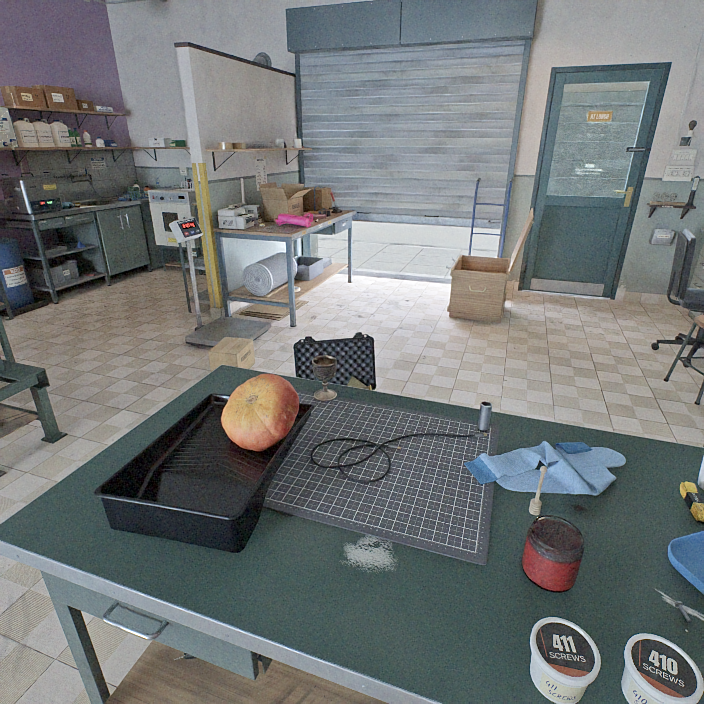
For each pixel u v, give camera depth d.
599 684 0.613
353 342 2.635
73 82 5.044
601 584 0.753
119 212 5.078
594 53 4.005
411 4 4.092
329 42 4.430
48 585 0.934
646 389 2.987
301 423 1.044
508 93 4.250
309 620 0.695
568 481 0.965
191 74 3.384
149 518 0.814
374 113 4.698
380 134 4.746
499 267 4.439
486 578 0.763
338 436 1.125
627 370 3.238
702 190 4.121
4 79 4.388
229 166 3.967
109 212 4.954
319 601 0.723
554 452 1.024
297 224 3.928
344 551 0.812
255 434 0.958
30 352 3.490
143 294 4.834
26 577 1.684
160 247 5.599
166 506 0.784
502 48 4.126
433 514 0.889
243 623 0.690
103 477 0.990
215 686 1.167
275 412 0.967
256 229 3.849
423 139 4.635
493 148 4.457
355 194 5.072
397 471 1.006
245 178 4.219
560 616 0.702
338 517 0.881
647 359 3.404
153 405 2.790
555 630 0.617
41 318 4.166
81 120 5.194
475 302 4.032
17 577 1.683
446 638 0.670
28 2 4.497
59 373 3.173
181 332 3.866
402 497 0.932
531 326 4.014
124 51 5.433
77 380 3.081
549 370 3.234
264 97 4.334
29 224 4.309
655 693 0.546
